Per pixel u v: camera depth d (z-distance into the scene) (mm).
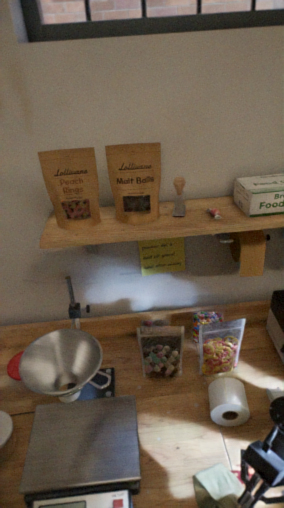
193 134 863
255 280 1135
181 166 905
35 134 832
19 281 1060
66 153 756
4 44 730
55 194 798
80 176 785
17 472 806
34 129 826
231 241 942
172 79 792
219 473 768
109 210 919
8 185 895
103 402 870
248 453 624
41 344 687
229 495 694
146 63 770
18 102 792
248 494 673
